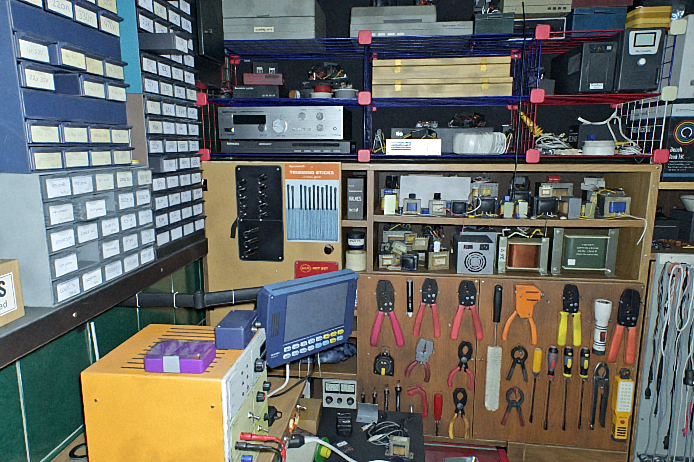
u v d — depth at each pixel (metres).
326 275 1.168
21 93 0.711
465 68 1.491
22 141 0.722
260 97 1.595
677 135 1.447
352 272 1.219
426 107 1.846
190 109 1.243
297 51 1.704
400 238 1.839
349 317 1.239
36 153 0.736
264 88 1.587
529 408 1.626
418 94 1.517
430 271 1.626
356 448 1.460
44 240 0.763
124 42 1.012
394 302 1.612
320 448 1.381
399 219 1.582
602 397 1.576
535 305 1.559
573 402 1.604
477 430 1.662
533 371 1.582
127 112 1.039
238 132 1.615
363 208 1.605
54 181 0.770
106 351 1.181
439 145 1.544
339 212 1.577
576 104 1.766
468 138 1.528
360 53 1.837
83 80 0.836
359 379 1.678
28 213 0.757
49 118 0.766
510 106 1.785
